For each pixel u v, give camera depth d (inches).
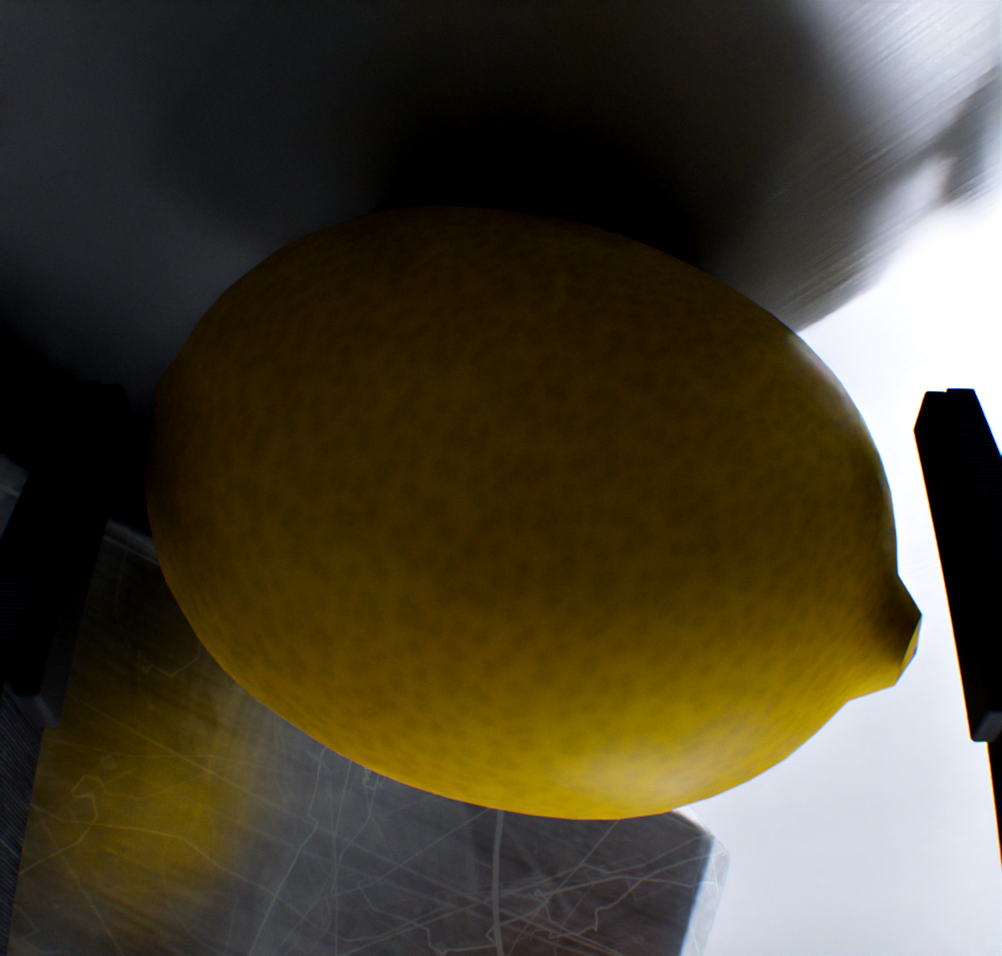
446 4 4.09
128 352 6.57
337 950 6.54
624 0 3.87
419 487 3.57
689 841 7.94
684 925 7.72
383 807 6.99
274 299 4.01
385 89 4.50
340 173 4.96
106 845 6.12
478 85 4.37
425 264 3.89
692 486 3.52
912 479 5.57
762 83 4.00
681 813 8.11
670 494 3.51
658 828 7.85
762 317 4.05
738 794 9.46
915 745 7.89
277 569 3.76
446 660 3.62
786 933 12.72
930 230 4.31
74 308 6.35
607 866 7.57
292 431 3.73
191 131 4.97
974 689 3.57
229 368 3.94
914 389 5.06
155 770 6.40
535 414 3.56
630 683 3.55
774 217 4.51
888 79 3.82
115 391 4.24
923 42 3.65
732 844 10.53
